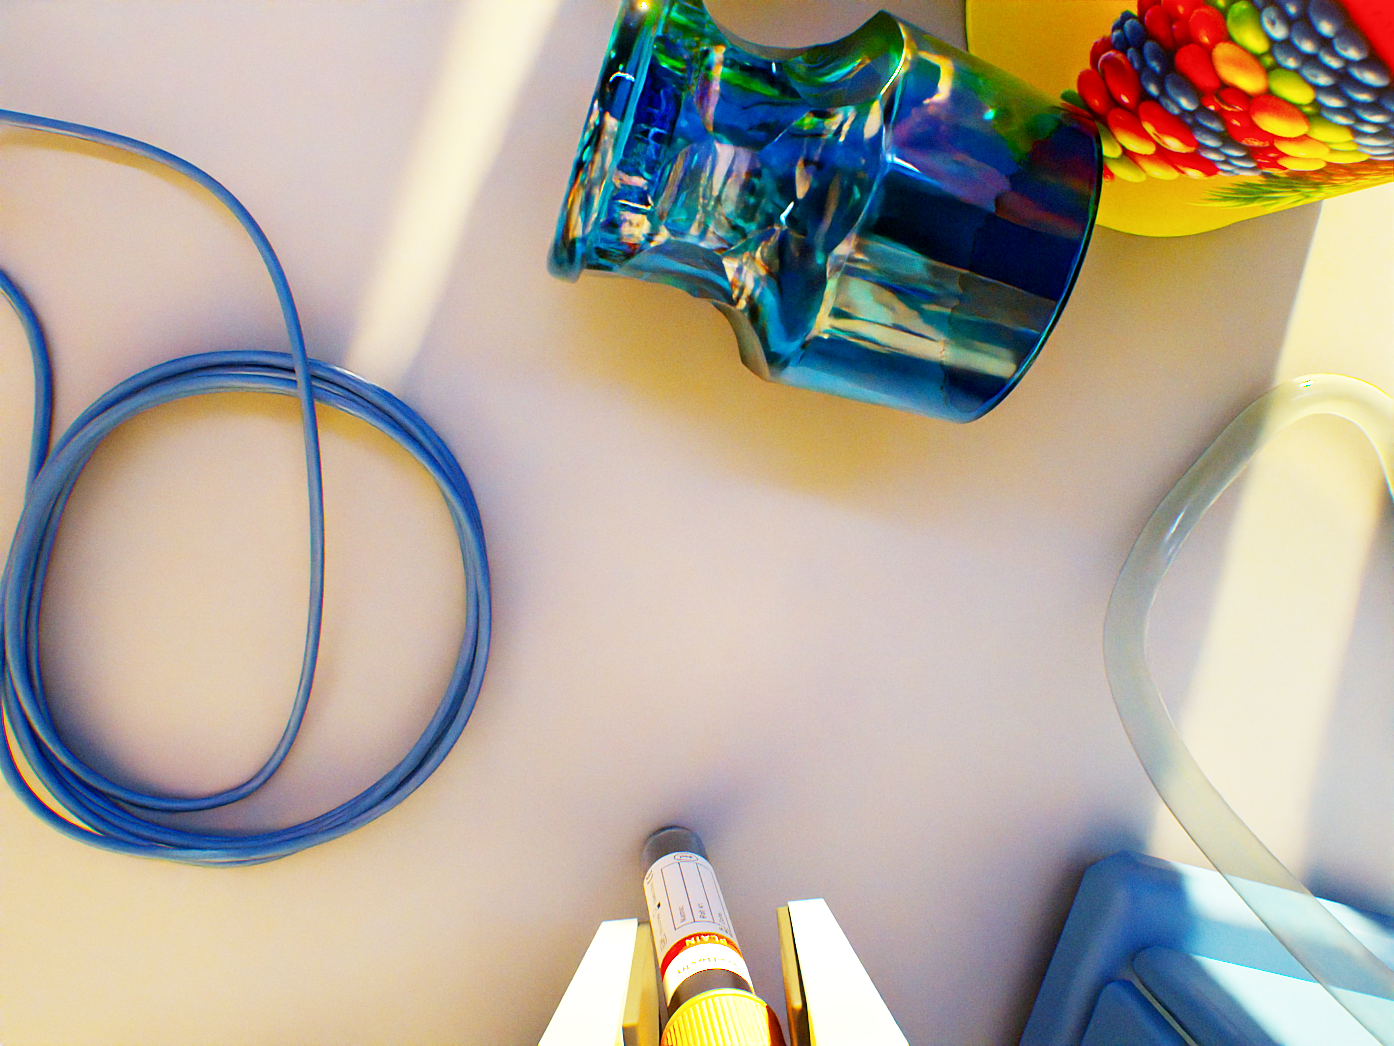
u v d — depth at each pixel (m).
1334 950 0.225
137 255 0.186
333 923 0.211
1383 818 0.248
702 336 0.205
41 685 0.193
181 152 0.185
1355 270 0.225
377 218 0.192
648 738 0.216
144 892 0.204
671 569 0.211
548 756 0.213
